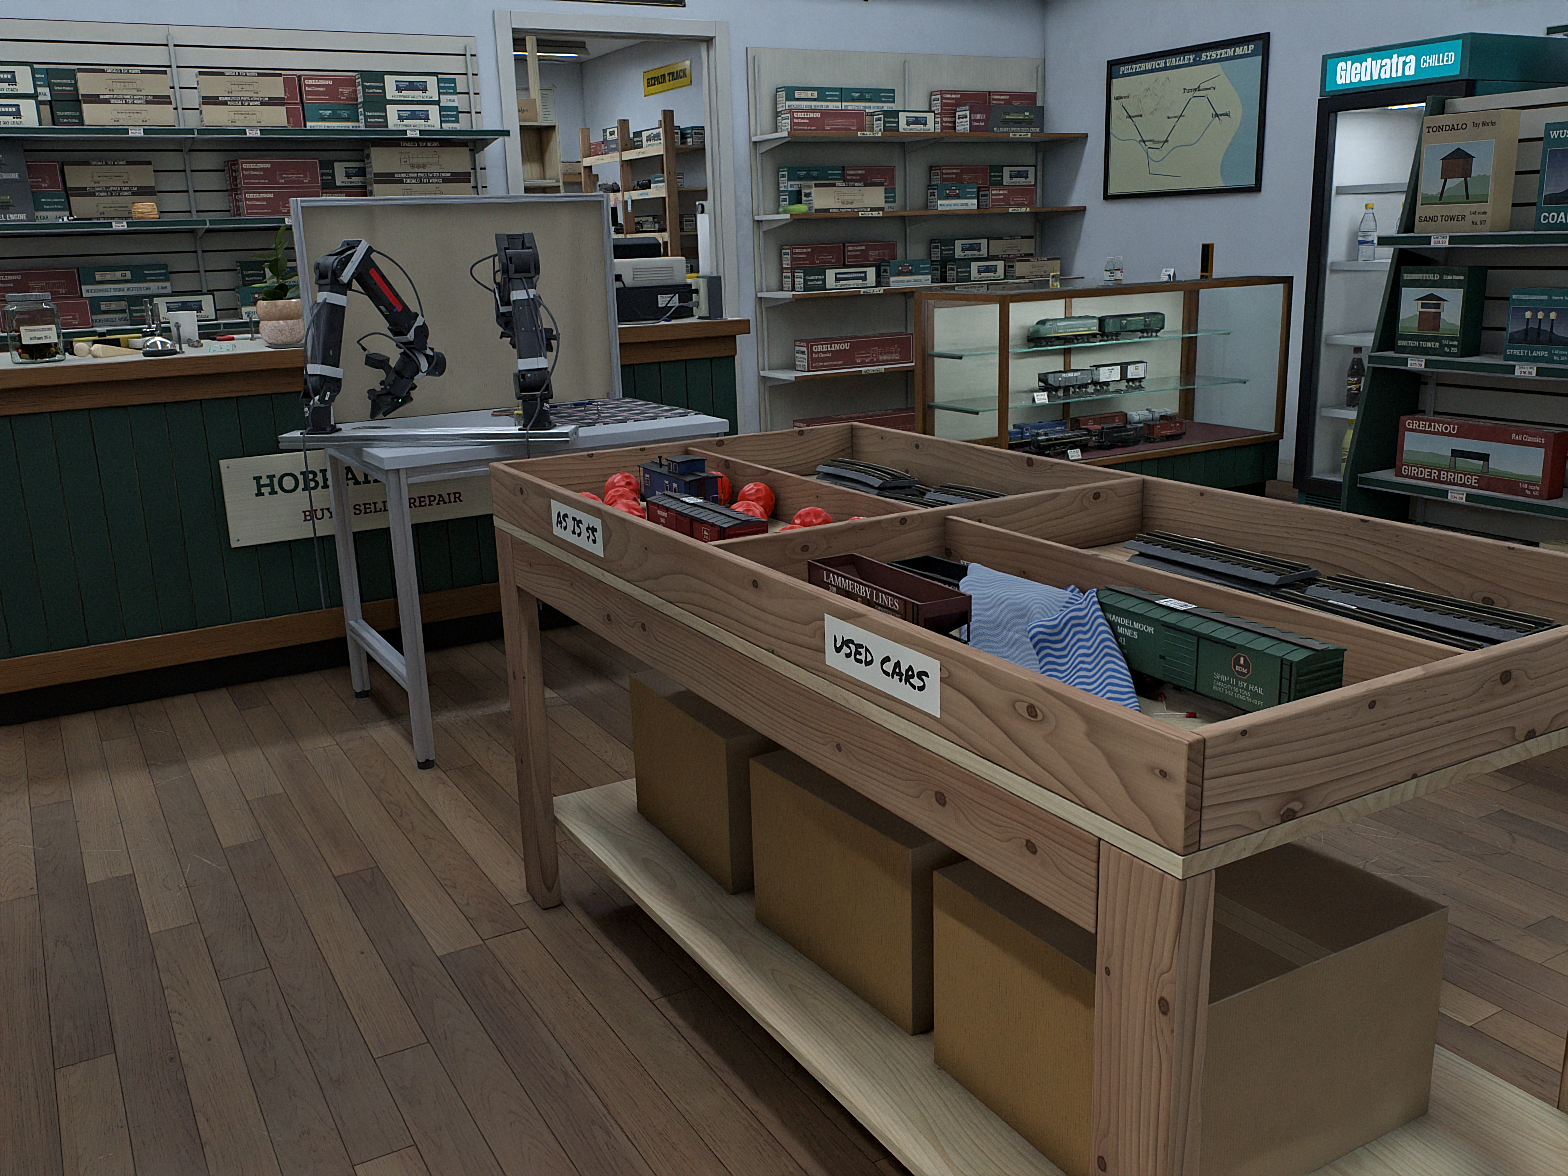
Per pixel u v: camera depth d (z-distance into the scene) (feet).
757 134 21.076
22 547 11.273
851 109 20.990
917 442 8.129
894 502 6.320
